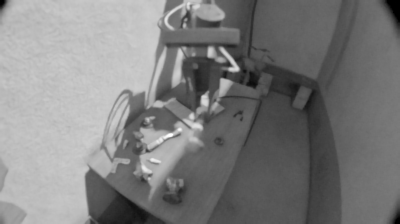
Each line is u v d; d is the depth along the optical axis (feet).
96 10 1.183
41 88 1.003
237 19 5.471
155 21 1.989
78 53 1.229
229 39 0.789
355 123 2.963
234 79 6.601
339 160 3.229
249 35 7.453
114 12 1.376
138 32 1.814
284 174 4.674
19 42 0.672
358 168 2.336
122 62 1.793
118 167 1.698
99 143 1.882
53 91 1.126
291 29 6.283
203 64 0.947
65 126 1.354
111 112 1.923
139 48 1.953
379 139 1.908
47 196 1.244
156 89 2.668
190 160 1.853
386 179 1.391
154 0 1.780
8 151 0.789
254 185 4.403
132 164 1.749
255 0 5.910
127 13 1.529
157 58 2.377
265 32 6.986
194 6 1.657
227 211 3.817
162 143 2.013
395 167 1.257
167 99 2.714
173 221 1.321
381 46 2.017
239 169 4.813
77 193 1.687
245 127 2.315
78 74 1.318
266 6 6.182
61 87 1.192
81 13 1.064
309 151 5.402
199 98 2.363
